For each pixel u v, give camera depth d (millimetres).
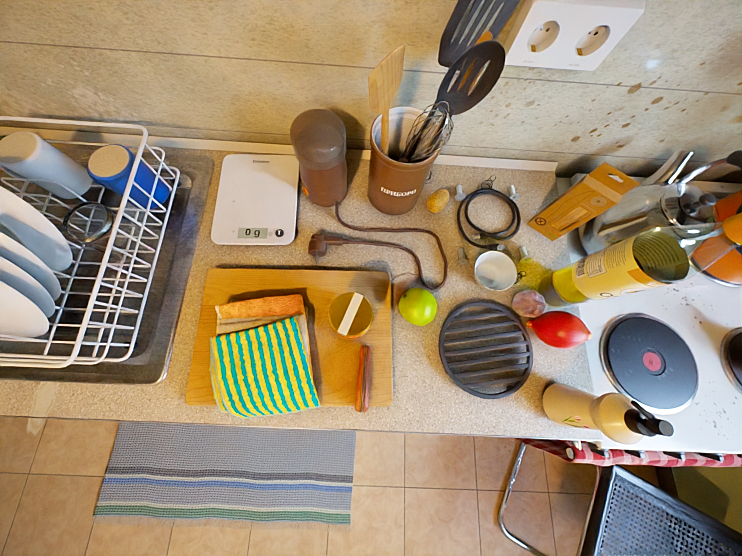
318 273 513
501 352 507
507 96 472
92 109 538
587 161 613
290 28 388
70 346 486
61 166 490
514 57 394
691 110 482
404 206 546
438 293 534
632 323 542
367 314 389
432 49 406
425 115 453
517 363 502
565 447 730
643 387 508
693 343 543
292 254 545
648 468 1236
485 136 558
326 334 483
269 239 533
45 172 475
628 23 349
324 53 419
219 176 589
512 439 1249
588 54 387
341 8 363
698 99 462
